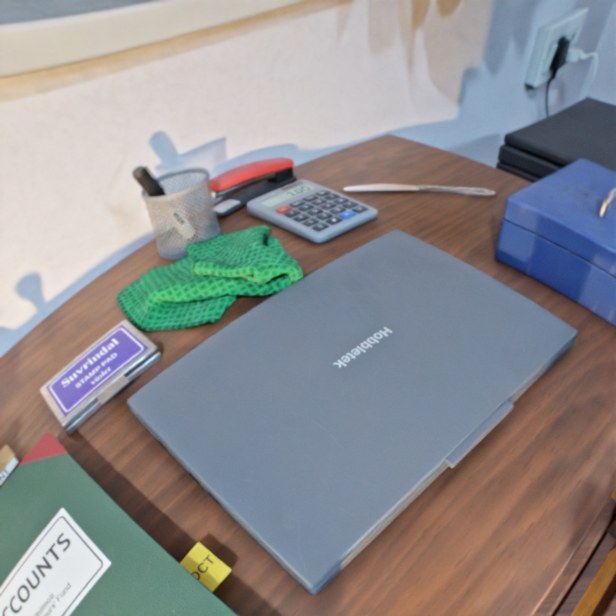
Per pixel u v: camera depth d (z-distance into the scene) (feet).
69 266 1.480
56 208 1.273
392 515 1.117
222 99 1.434
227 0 1.237
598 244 1.241
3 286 1.302
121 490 1.188
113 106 1.204
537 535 1.151
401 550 1.132
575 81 3.253
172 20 1.168
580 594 2.185
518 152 2.026
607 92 3.329
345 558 1.051
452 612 1.076
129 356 1.305
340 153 2.024
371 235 1.633
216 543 1.133
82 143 1.205
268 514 1.078
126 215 1.522
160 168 1.471
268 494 1.097
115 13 1.083
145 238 1.694
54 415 1.296
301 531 1.063
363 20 1.624
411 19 1.786
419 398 1.209
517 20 2.310
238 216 1.721
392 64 1.868
